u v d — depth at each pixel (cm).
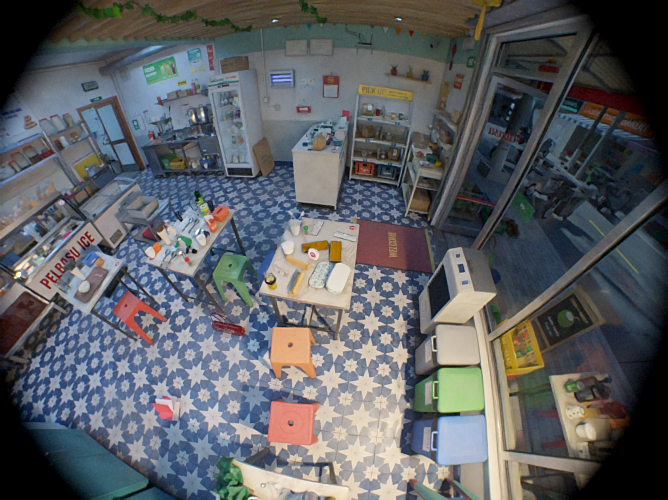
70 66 193.5
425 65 237.9
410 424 134.0
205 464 104.9
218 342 180.6
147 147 348.1
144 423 116.2
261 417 138.3
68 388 116.2
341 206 325.3
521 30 84.6
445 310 148.6
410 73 244.3
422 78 247.1
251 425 132.8
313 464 114.3
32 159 177.4
